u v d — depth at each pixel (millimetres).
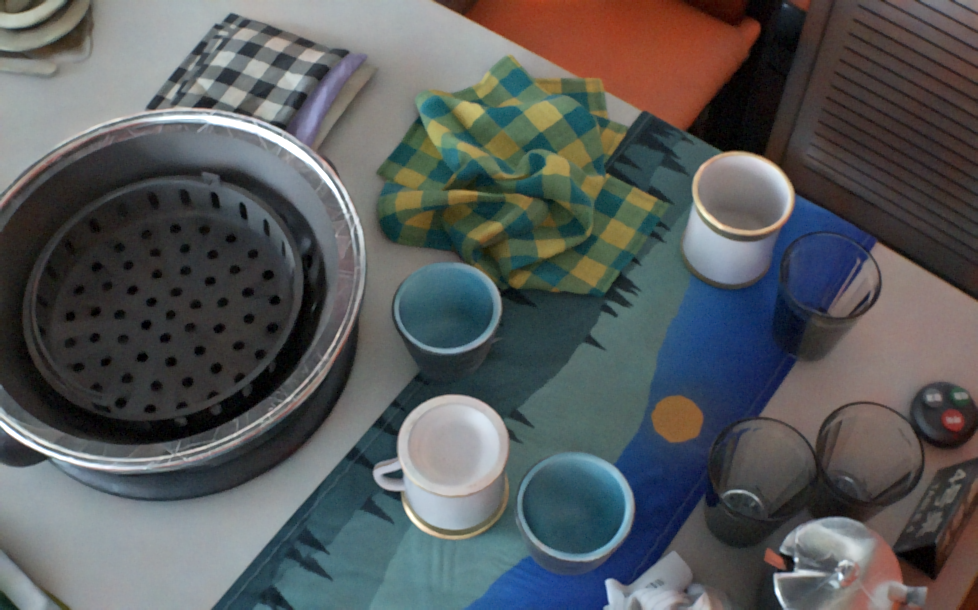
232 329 1009
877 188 1781
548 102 1106
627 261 1053
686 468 960
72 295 1037
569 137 1105
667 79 1545
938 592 893
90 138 1037
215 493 970
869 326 1013
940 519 873
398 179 1113
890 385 984
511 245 1052
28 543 968
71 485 991
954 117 1570
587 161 1100
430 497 886
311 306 1007
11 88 1217
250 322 1030
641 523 941
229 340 1004
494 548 939
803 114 1775
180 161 1056
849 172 1799
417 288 994
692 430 976
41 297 1016
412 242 1085
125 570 951
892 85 1606
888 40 1554
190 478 967
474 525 931
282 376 993
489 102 1154
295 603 928
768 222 1034
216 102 1162
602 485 908
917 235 1796
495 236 1043
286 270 1031
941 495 902
